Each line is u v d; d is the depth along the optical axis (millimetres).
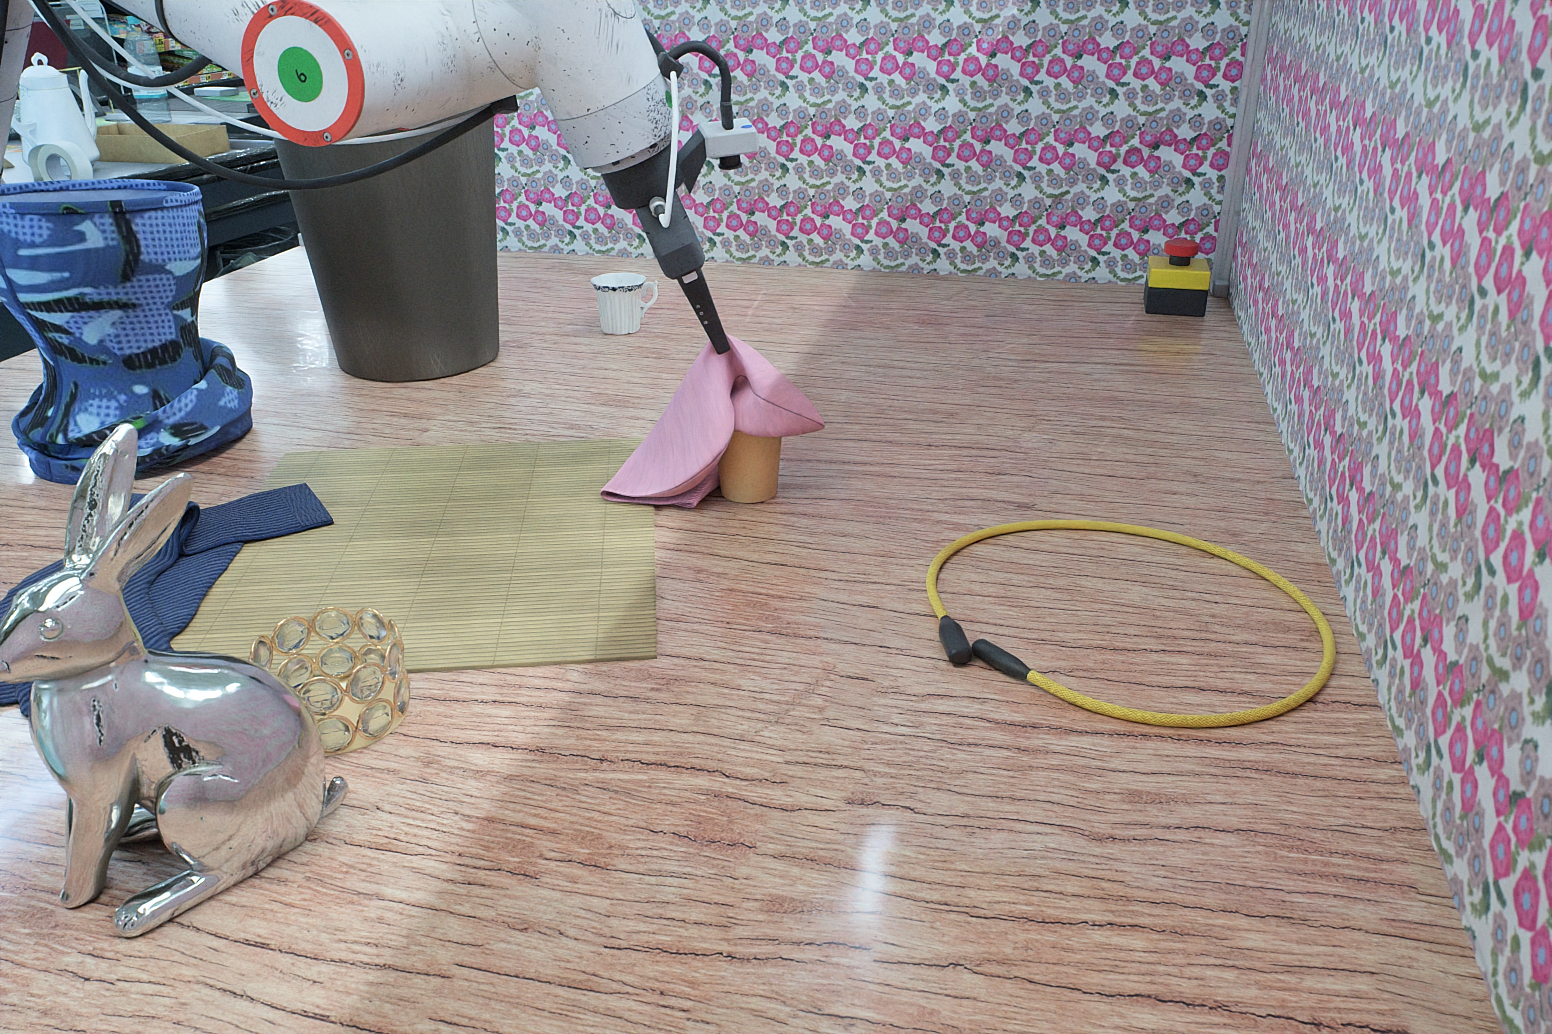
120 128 2989
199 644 762
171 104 3722
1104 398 1173
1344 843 596
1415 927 546
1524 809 494
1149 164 1490
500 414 1138
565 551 877
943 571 854
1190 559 869
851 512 942
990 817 615
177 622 778
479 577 841
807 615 799
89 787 520
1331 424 892
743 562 867
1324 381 929
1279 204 1202
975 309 1455
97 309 952
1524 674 507
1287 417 1058
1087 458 1038
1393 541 710
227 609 802
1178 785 637
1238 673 734
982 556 874
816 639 771
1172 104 1455
